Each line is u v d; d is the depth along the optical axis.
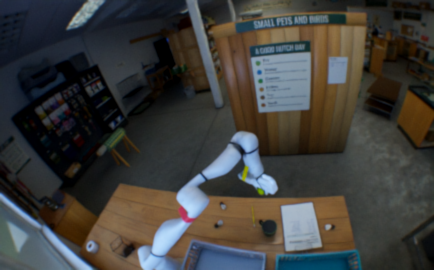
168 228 0.558
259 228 0.922
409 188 1.350
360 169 1.832
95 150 3.555
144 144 3.513
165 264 0.664
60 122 2.914
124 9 3.500
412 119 1.730
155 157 3.041
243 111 2.046
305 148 2.224
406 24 4.319
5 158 1.594
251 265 0.752
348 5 7.775
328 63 1.450
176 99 5.274
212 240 0.919
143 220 1.111
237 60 1.650
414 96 1.625
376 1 5.819
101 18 2.889
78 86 3.231
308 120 1.933
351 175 1.813
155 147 3.314
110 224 1.110
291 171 2.135
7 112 1.649
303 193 1.834
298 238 0.809
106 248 0.933
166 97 5.720
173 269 0.716
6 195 0.704
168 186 2.394
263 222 0.860
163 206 1.191
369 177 1.697
